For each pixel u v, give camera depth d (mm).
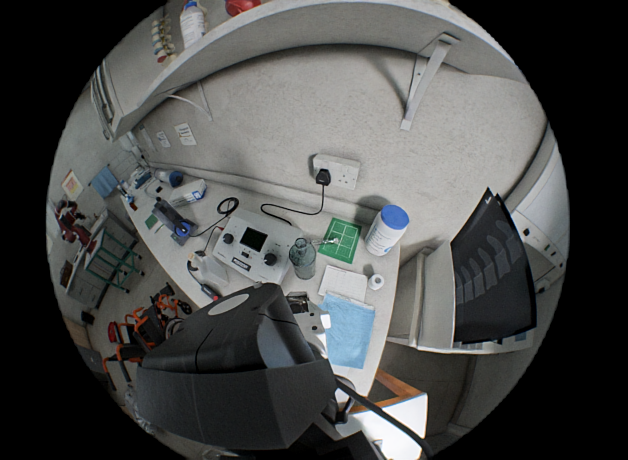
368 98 277
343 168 412
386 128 314
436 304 366
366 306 396
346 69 240
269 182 671
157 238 590
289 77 297
